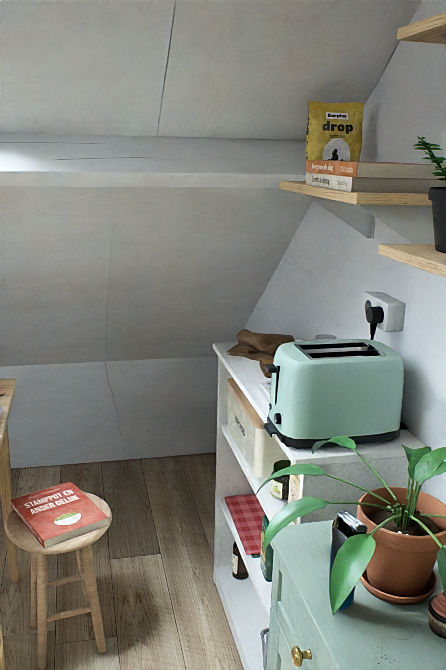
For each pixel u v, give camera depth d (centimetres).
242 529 194.4
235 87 141.7
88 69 131.5
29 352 273.1
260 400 153.7
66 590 217.6
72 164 146.3
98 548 241.5
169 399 307.6
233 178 155.9
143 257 208.5
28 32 120.9
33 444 298.9
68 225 185.4
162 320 258.5
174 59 131.9
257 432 168.6
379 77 144.0
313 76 141.3
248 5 121.4
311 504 96.5
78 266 208.7
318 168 127.4
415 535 97.7
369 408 127.9
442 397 125.0
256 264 222.9
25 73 130.3
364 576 104.7
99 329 259.2
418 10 126.5
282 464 162.6
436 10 120.2
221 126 153.4
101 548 241.5
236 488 214.1
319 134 142.4
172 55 130.9
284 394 127.2
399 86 135.8
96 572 227.6
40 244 193.2
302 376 123.7
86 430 302.7
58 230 187.2
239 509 205.3
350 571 82.3
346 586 81.3
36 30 120.7
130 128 150.1
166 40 127.0
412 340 135.6
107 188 171.0
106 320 251.5
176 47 129.0
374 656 88.3
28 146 145.9
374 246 151.2
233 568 214.9
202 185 157.0
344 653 88.8
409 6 125.9
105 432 305.2
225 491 213.5
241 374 171.3
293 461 125.5
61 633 197.8
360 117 143.7
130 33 124.3
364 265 157.0
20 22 118.5
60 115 143.1
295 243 206.4
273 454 170.5
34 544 169.2
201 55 131.8
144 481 291.6
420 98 127.7
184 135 154.8
